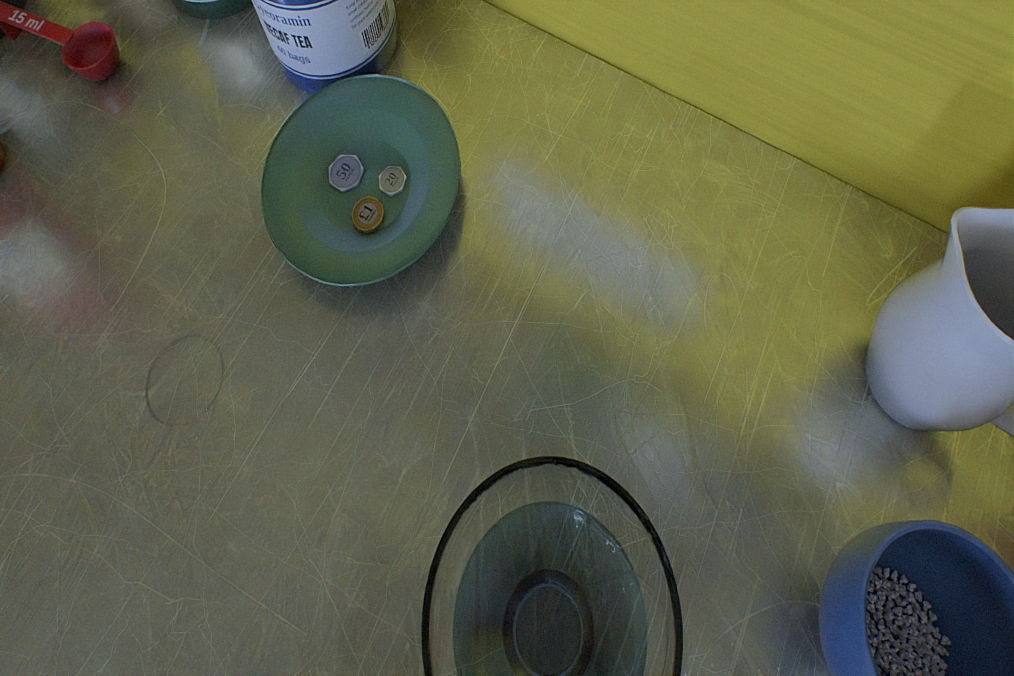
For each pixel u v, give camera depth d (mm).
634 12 421
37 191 436
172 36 485
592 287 399
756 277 399
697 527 345
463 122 448
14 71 476
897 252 403
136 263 413
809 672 318
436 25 482
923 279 319
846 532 342
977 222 298
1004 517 343
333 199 420
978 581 294
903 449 358
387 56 465
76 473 364
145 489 360
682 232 412
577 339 387
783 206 417
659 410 369
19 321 400
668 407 370
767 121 424
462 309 396
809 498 349
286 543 347
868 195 418
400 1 492
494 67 466
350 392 378
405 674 322
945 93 346
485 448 364
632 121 445
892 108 369
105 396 381
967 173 372
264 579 341
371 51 447
